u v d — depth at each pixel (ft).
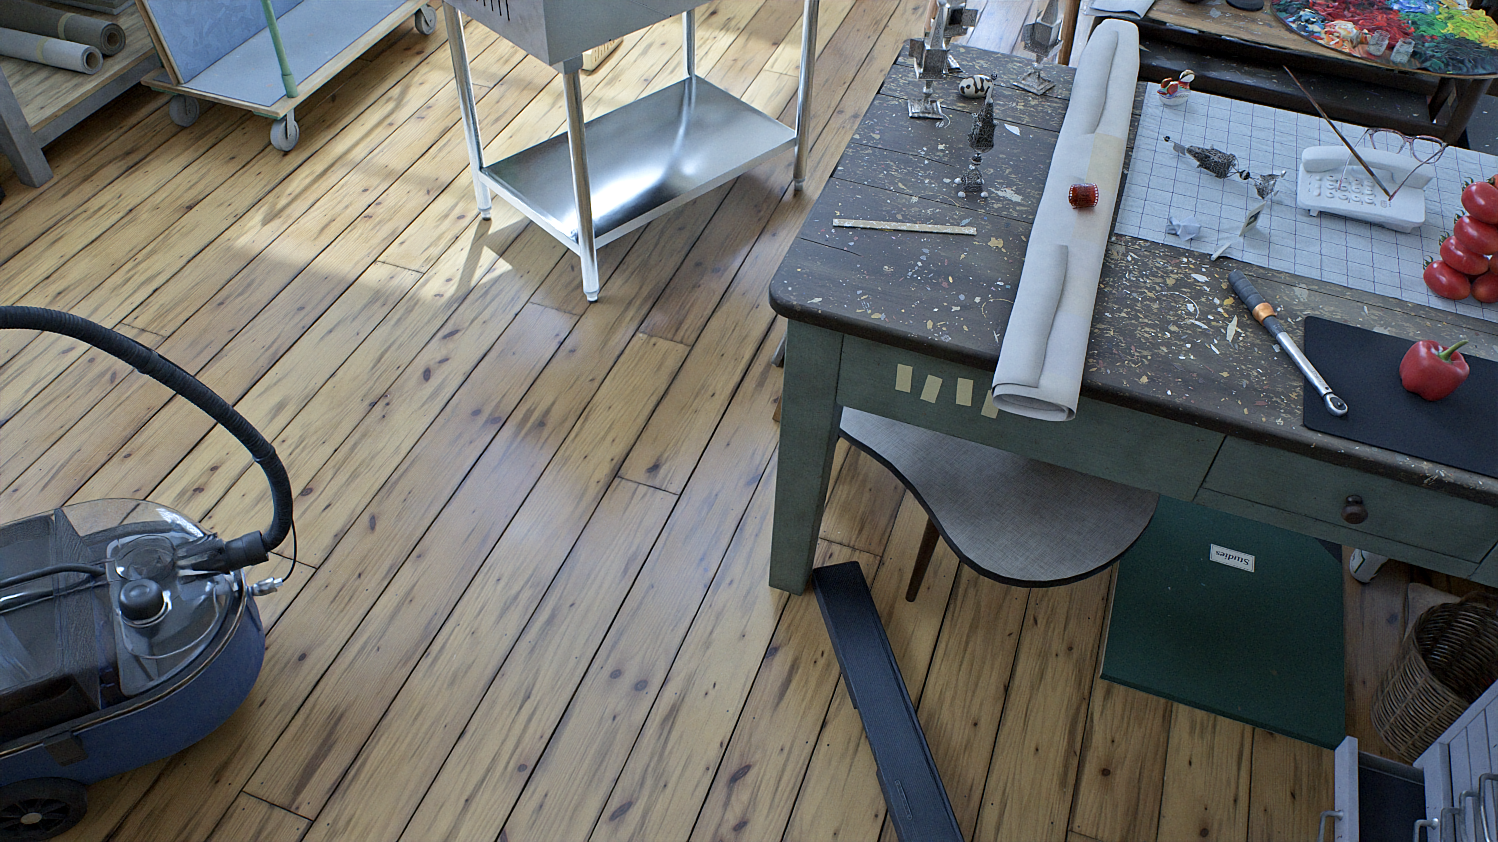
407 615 7.043
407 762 6.351
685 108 10.330
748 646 6.963
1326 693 6.760
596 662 6.851
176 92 10.403
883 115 6.686
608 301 9.230
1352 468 5.007
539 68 11.871
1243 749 6.559
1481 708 5.481
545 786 6.279
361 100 11.332
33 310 4.719
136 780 6.212
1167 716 6.700
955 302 5.485
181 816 6.076
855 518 7.704
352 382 8.484
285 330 8.870
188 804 6.125
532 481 7.850
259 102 10.185
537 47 7.460
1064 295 5.367
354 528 7.510
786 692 6.745
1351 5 9.310
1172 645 6.976
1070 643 7.044
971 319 5.399
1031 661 6.944
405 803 6.180
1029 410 4.961
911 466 6.699
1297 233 5.979
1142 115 6.782
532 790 6.260
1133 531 6.399
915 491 6.579
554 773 6.336
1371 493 5.060
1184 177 6.321
